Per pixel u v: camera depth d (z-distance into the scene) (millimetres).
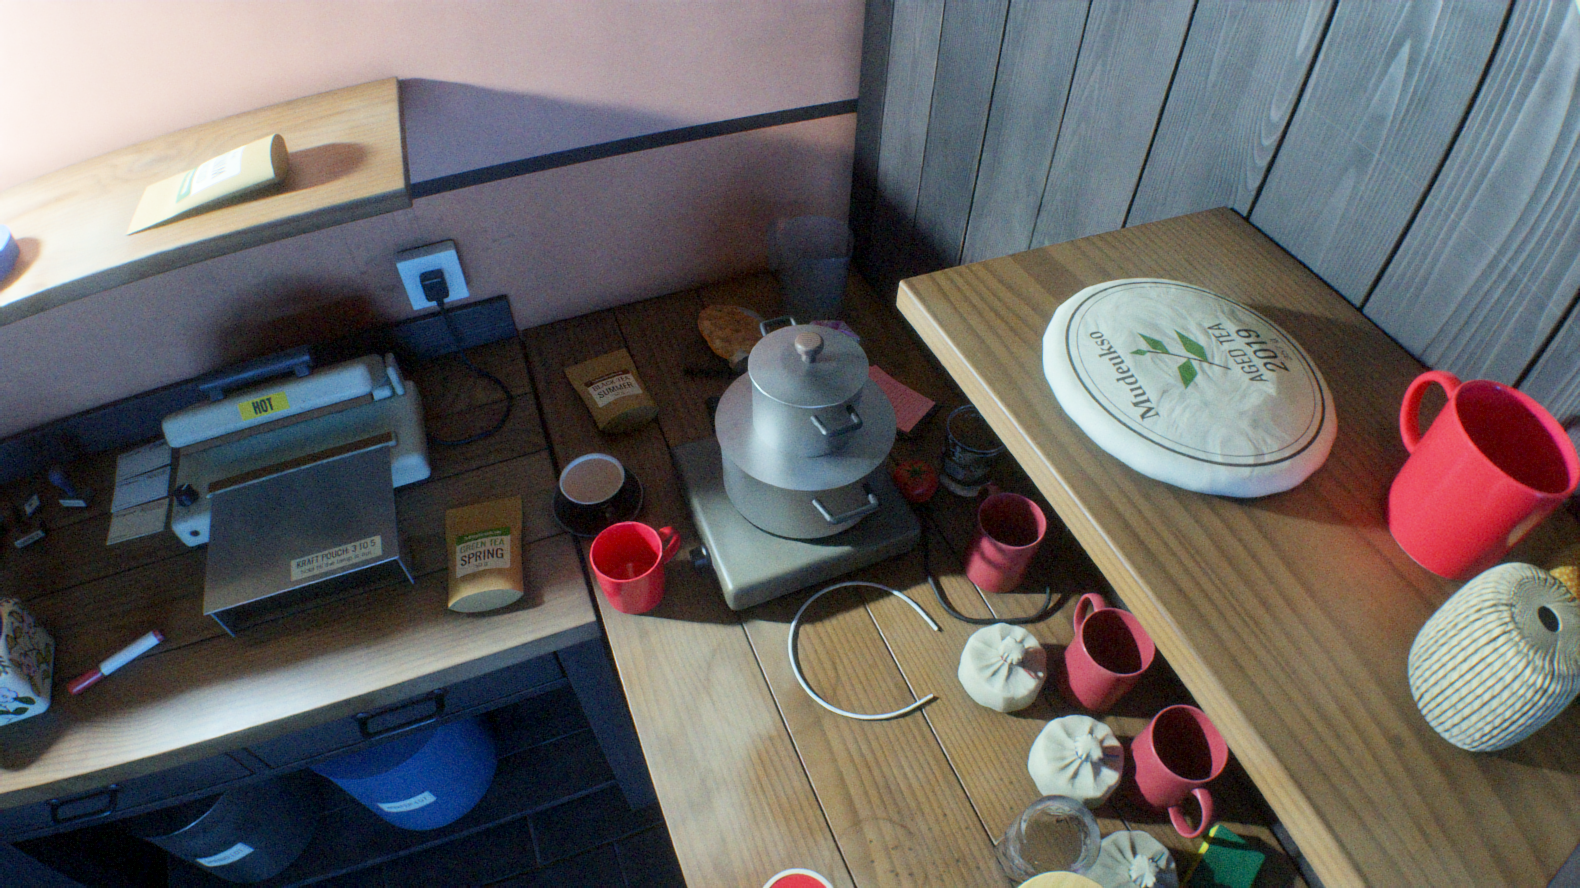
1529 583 296
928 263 1150
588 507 967
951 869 739
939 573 970
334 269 1064
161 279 962
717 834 760
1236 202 622
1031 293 537
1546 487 353
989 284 542
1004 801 784
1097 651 893
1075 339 474
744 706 852
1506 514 335
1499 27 376
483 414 1137
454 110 982
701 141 1156
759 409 847
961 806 781
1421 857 285
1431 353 493
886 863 743
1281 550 396
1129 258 569
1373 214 508
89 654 852
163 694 827
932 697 858
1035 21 783
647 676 873
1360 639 359
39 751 760
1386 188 492
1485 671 288
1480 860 280
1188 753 789
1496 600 293
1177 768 799
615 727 1213
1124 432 425
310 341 1125
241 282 1017
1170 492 421
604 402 1116
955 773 806
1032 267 557
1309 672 348
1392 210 493
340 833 1322
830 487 837
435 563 966
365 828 1332
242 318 1053
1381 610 370
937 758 815
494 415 1136
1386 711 333
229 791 1092
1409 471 390
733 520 943
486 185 1072
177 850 1080
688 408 1151
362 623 905
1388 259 509
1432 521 371
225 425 895
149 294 967
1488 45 388
